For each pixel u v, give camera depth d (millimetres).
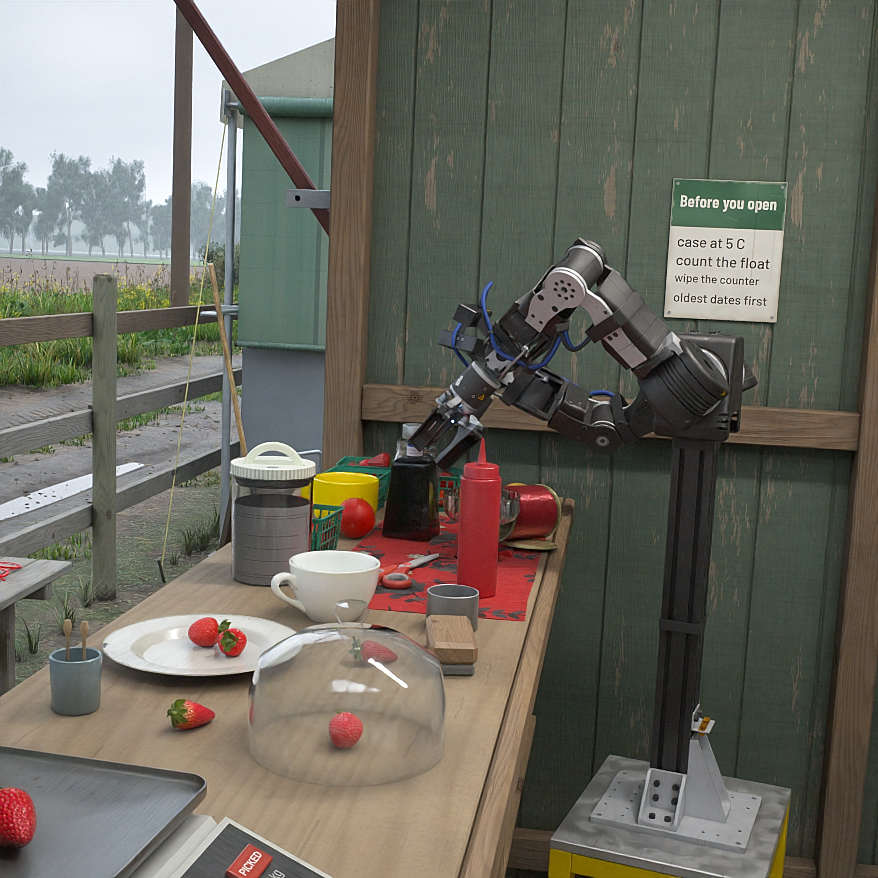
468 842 922
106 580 4655
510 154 2325
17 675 3807
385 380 2420
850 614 2276
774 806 1983
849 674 2291
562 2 2274
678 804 1870
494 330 1811
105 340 4521
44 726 1090
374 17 2281
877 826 2394
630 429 2052
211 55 2415
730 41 2239
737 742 2417
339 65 2281
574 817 1912
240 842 753
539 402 2062
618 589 2407
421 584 1635
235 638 1285
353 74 2279
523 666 1319
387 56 2335
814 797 2403
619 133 2291
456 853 888
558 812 2487
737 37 2236
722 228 2280
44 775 778
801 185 2255
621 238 2316
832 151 2239
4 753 805
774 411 2271
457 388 1843
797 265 2275
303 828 917
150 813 732
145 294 23663
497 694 1227
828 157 2242
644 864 1785
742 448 2334
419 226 2370
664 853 1804
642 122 2282
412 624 1454
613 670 2430
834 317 2278
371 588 1438
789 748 2399
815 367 2295
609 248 2322
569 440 2382
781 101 2239
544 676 2453
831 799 2327
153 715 1128
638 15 2259
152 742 1066
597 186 2310
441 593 1467
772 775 2411
